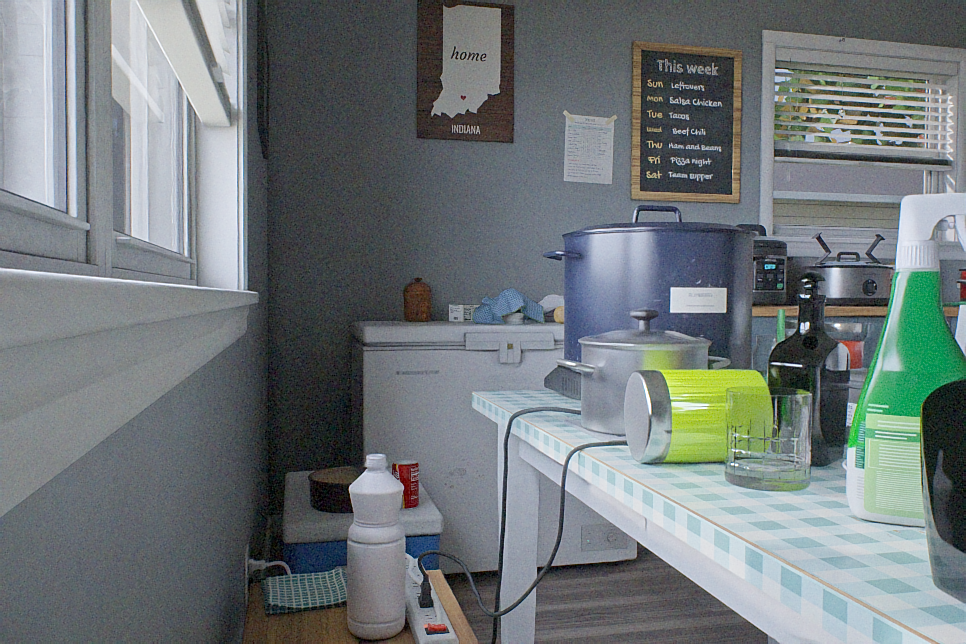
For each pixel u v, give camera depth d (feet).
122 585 1.665
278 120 10.224
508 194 10.946
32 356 0.926
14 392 0.866
